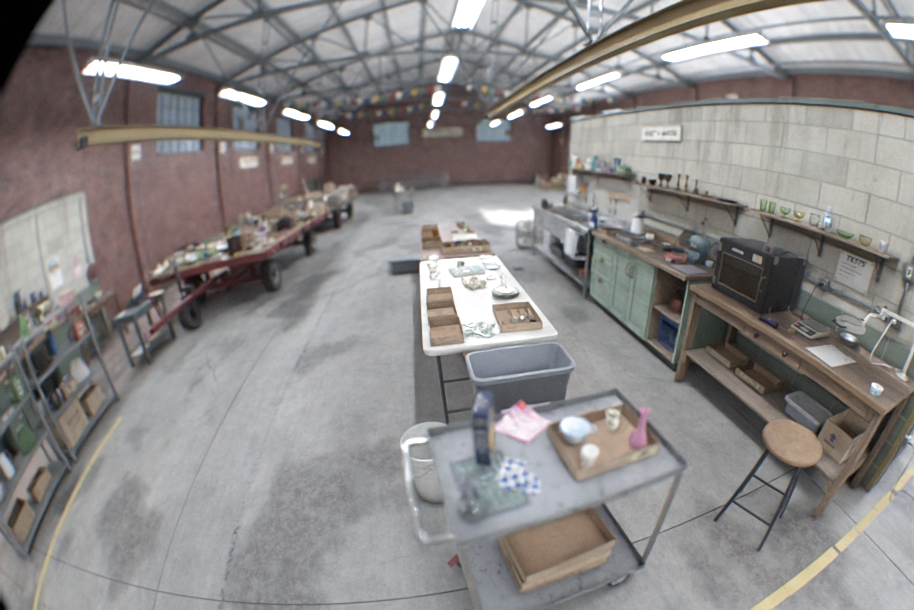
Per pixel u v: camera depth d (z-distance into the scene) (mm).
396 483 1958
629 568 1400
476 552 1449
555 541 1394
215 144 6523
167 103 3943
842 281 1974
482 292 2655
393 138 20608
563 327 3913
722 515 1823
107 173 2606
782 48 6061
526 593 1288
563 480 1061
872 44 3830
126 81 2205
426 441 1157
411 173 22020
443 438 1193
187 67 3967
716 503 1905
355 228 9273
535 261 6173
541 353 1967
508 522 916
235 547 1321
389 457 2136
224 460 1836
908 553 1304
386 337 3555
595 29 8824
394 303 4357
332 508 1722
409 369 3055
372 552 1529
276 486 1767
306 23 5769
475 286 2705
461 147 22319
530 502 982
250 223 4773
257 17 3300
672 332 3376
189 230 5929
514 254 6552
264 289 4856
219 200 7293
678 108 3196
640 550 1654
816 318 2235
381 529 1662
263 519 1538
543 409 1350
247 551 1328
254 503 1614
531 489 1019
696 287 2630
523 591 1277
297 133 13323
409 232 8419
